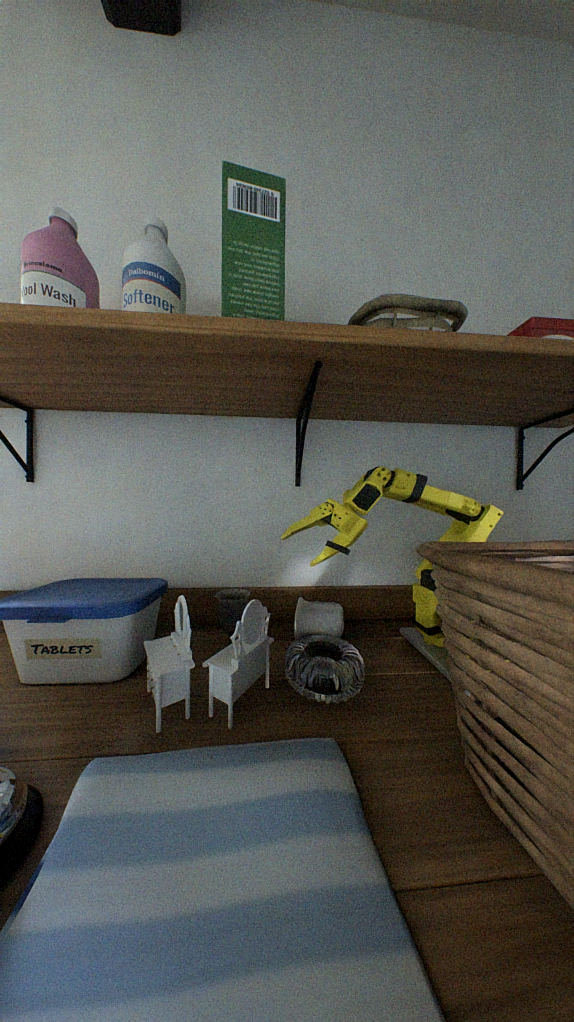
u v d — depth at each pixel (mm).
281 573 494
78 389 379
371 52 493
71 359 304
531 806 143
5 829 144
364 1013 100
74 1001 101
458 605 188
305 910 125
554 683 125
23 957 111
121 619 289
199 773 176
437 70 504
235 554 487
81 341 272
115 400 415
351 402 416
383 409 443
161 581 373
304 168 487
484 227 516
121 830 150
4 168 447
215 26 470
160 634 421
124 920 122
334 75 488
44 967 109
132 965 110
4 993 103
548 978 111
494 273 519
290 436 492
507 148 517
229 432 483
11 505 456
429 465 514
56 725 240
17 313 245
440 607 218
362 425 502
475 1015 102
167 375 338
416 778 195
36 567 460
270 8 477
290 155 484
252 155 479
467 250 514
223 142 474
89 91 456
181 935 118
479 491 523
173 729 237
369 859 144
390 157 499
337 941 117
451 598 186
